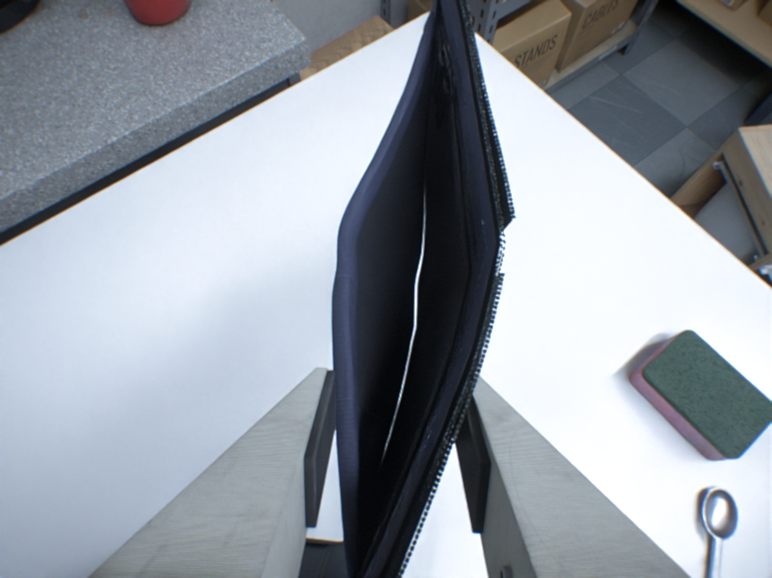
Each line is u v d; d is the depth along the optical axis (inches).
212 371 17.36
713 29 73.77
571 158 20.99
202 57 22.83
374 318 6.03
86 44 23.13
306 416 3.60
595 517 2.65
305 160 20.91
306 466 3.29
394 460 5.91
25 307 18.28
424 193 8.45
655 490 15.88
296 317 18.15
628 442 16.46
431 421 4.06
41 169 20.36
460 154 5.16
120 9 24.05
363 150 21.12
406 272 7.52
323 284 18.67
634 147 65.22
